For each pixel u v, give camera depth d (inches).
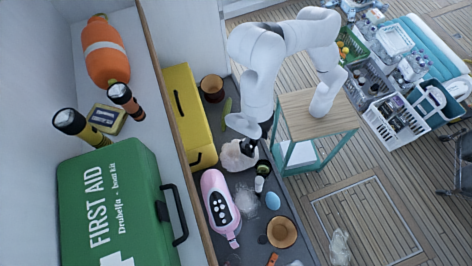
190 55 43.69
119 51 25.20
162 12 34.85
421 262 67.39
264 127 22.40
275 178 42.78
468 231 69.96
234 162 40.74
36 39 23.16
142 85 26.92
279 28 17.82
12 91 17.84
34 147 18.01
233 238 32.94
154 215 17.34
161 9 34.42
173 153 23.36
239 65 99.37
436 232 70.28
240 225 38.32
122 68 24.55
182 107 37.72
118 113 24.61
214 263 18.40
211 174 34.57
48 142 19.70
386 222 72.08
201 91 51.28
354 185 77.02
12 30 20.24
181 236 19.11
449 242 69.06
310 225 72.83
